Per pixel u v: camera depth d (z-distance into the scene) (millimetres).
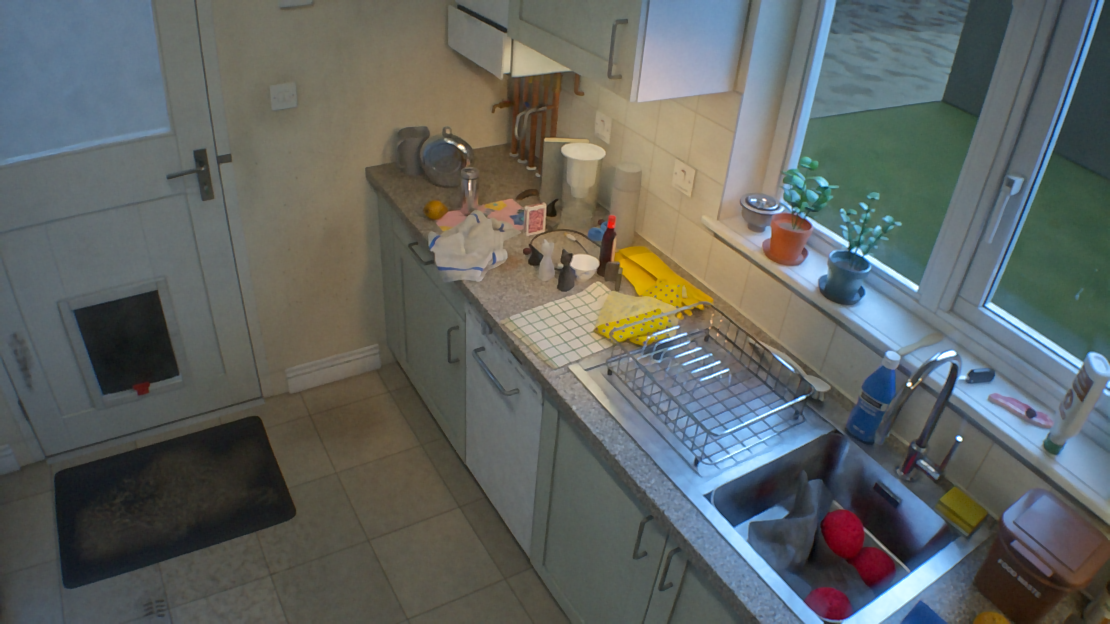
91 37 1908
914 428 1556
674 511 1399
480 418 2272
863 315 1642
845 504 1626
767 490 1580
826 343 1736
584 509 1802
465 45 2332
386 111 2509
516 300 1955
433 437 2766
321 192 2542
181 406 2681
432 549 2345
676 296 1923
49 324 2256
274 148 2370
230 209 2397
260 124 2303
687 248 2116
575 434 1746
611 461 1524
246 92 2225
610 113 2280
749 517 1599
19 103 1885
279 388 2878
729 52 1728
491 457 2274
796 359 1821
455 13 2340
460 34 2344
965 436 1441
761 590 1255
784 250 1794
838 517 1461
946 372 1482
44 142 1980
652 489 1443
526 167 2650
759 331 1911
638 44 1585
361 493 2514
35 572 2081
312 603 2136
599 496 1715
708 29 1658
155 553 2205
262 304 2647
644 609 1639
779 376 1754
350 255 2736
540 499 2014
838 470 1627
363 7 2275
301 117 2363
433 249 2107
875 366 1619
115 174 2133
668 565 1434
